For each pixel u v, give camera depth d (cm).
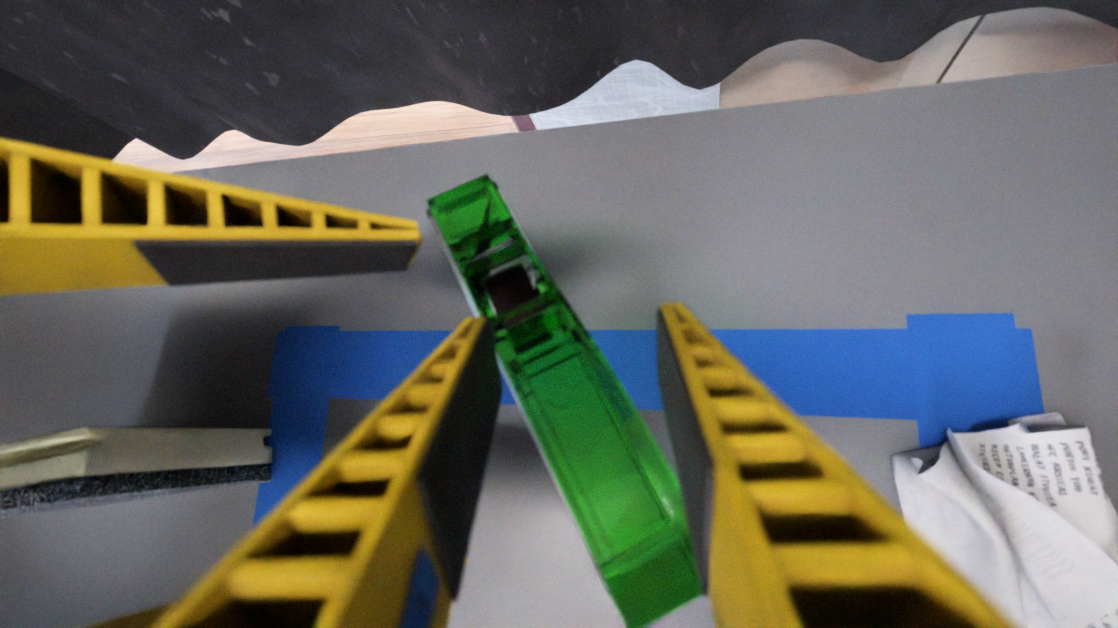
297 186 31.2
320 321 28.5
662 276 23.9
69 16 23.8
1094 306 19.3
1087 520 16.5
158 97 30.0
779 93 30.5
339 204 30.0
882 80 28.8
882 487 19.8
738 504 5.2
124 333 32.3
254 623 5.3
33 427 32.6
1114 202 19.8
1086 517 16.5
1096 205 20.0
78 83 27.3
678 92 30.8
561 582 22.1
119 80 28.3
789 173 23.4
